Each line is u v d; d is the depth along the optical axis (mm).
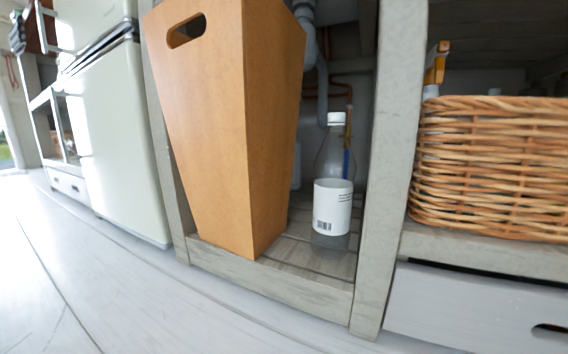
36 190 965
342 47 673
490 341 186
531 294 159
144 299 319
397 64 166
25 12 549
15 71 1560
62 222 593
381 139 188
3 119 1551
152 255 449
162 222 406
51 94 442
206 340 256
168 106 295
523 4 228
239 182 270
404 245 204
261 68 238
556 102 126
